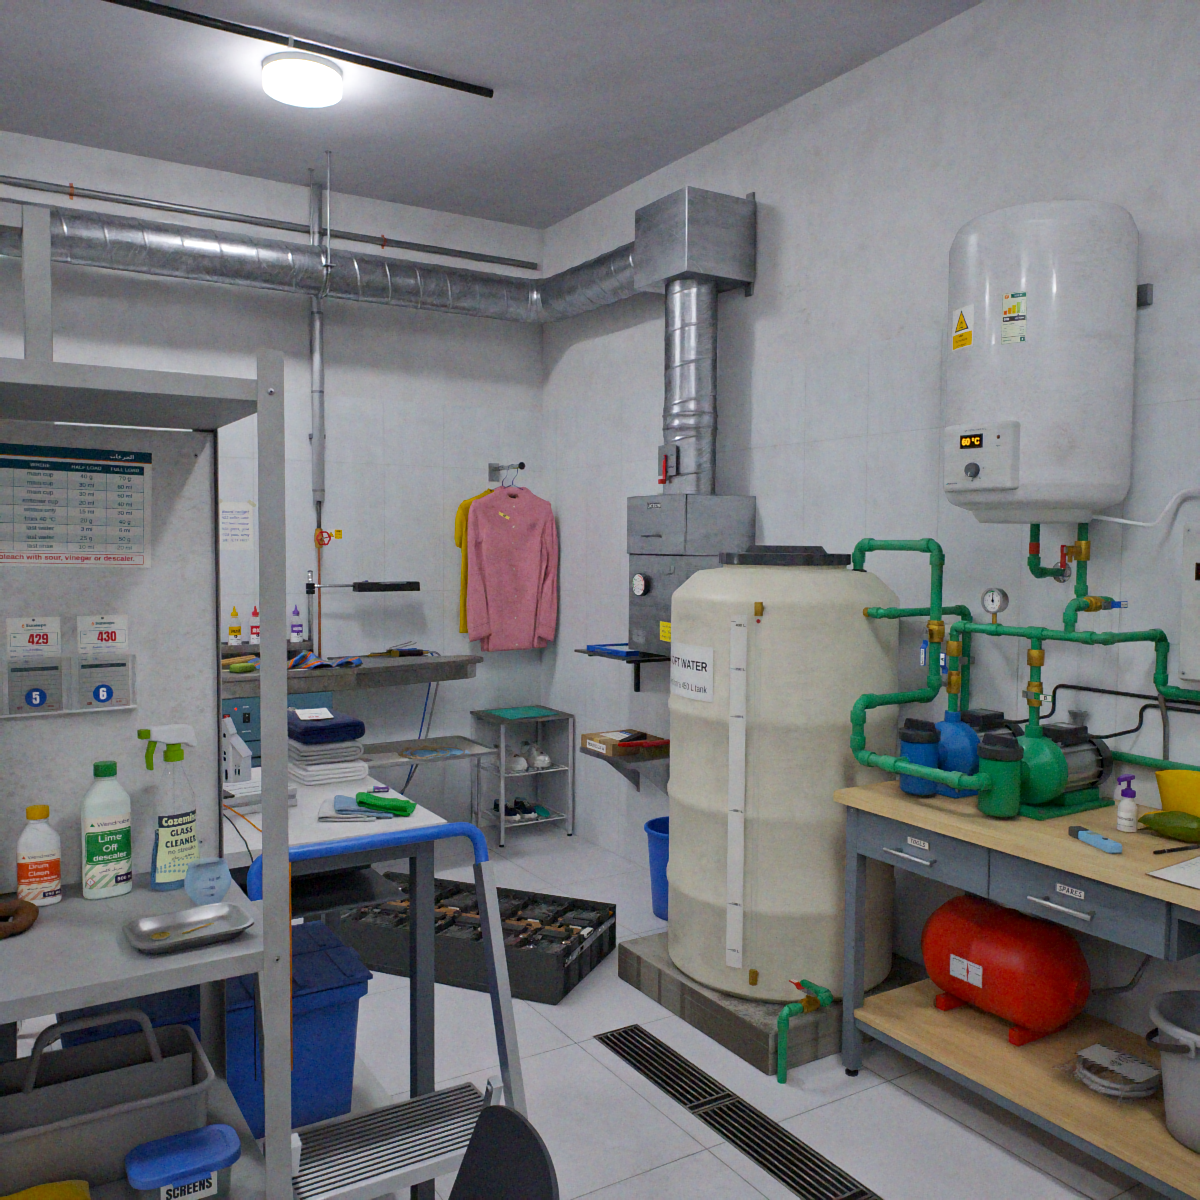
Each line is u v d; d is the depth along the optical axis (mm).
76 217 3830
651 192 4500
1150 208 2642
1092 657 2796
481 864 1858
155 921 1509
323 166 4435
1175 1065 2187
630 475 4675
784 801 2967
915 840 2622
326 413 4779
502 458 5256
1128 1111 2327
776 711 2957
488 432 5208
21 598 1648
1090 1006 2824
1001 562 3032
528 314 4838
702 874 3099
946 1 3050
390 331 4926
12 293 4113
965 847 2494
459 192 4755
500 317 4813
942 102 3183
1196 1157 2154
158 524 1748
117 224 3900
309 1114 2248
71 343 4230
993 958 2650
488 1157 1209
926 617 3270
